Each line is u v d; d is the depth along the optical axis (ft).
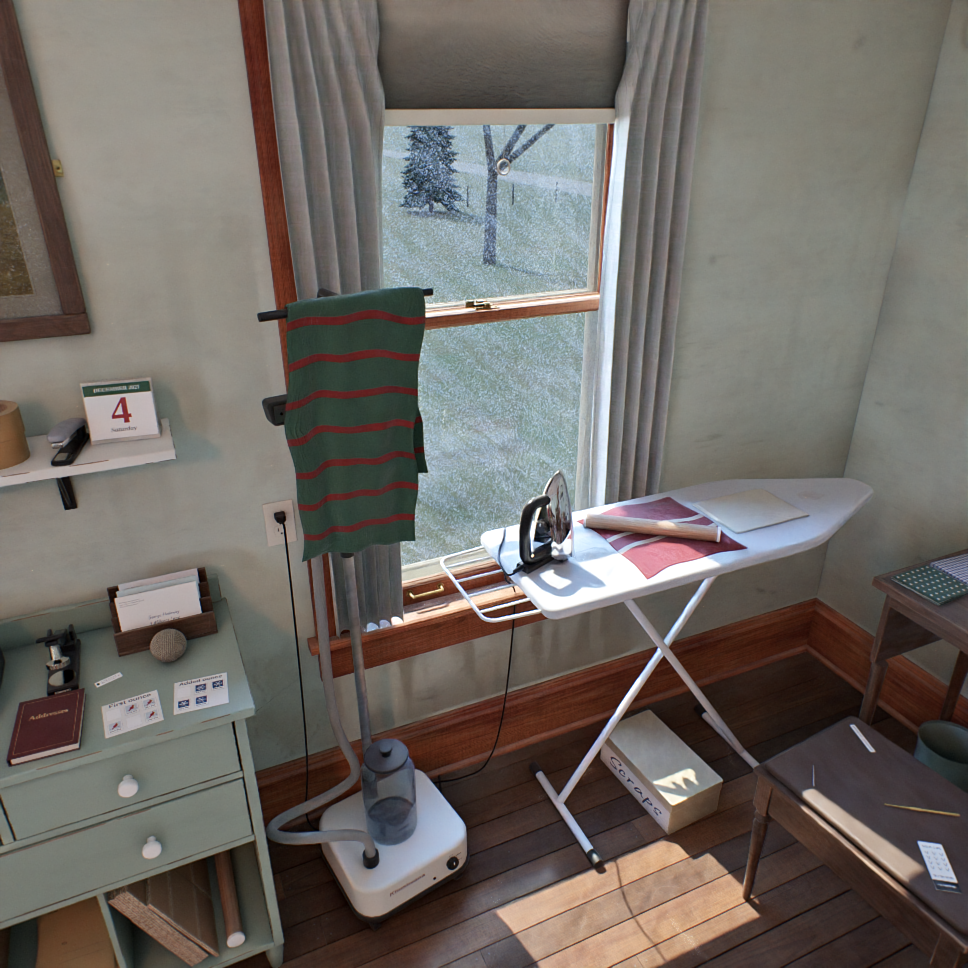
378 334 4.678
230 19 4.619
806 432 8.128
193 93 4.689
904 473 7.938
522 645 7.669
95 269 4.846
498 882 6.693
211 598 5.896
